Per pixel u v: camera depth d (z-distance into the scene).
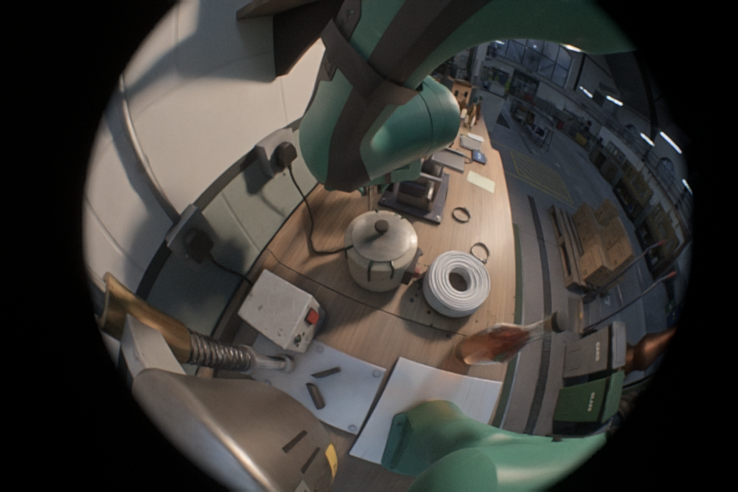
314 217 0.598
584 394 0.444
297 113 0.408
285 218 0.525
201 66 0.118
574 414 0.387
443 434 0.153
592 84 4.801
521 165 2.828
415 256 0.436
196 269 0.217
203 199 0.241
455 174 0.814
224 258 0.325
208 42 0.097
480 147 1.008
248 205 0.367
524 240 1.742
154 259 0.143
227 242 0.327
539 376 0.948
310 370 0.318
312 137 0.132
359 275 0.411
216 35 0.100
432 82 0.164
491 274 0.520
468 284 0.470
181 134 0.150
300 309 0.297
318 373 0.296
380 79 0.063
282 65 0.260
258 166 0.360
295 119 0.412
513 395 0.820
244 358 0.171
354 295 0.458
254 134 0.311
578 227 1.737
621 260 0.889
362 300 0.452
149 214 0.127
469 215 0.658
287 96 0.347
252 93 0.254
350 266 0.423
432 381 0.327
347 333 0.397
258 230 0.424
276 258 0.473
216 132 0.220
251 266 0.423
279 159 0.352
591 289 1.238
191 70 0.105
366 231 0.404
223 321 0.304
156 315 0.056
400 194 0.625
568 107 7.266
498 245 0.589
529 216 1.991
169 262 0.178
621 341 0.425
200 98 0.153
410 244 0.404
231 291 0.358
